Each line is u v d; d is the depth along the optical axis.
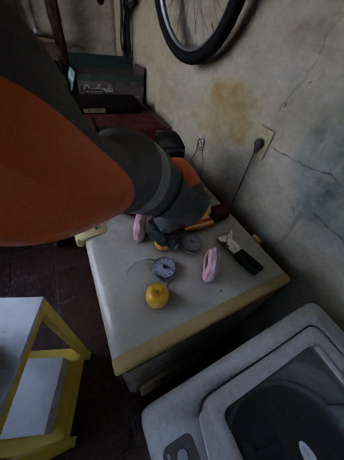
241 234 0.824
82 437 0.976
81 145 0.148
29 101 0.119
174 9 1.106
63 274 1.547
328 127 0.593
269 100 0.738
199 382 0.444
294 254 0.798
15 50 0.123
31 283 1.468
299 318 0.520
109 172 0.175
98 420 1.023
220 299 0.613
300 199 0.722
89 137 0.161
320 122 0.608
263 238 0.924
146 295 0.553
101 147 0.174
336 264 0.665
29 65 0.128
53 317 0.666
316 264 0.727
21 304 0.573
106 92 1.566
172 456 0.377
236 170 0.975
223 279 0.664
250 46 0.754
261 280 0.680
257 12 0.700
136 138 0.269
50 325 0.689
